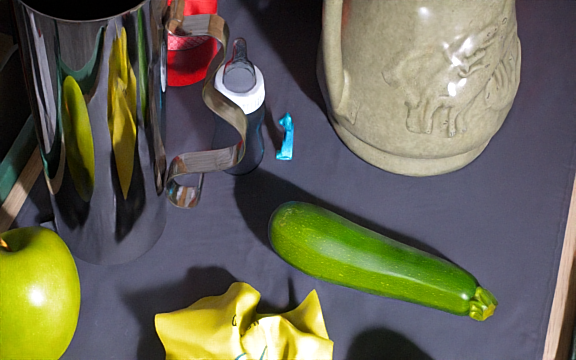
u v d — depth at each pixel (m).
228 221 1.021
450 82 0.983
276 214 0.963
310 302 0.943
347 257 0.948
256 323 0.903
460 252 1.011
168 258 0.994
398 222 1.029
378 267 0.947
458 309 0.947
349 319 0.962
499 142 1.093
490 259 1.008
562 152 1.089
